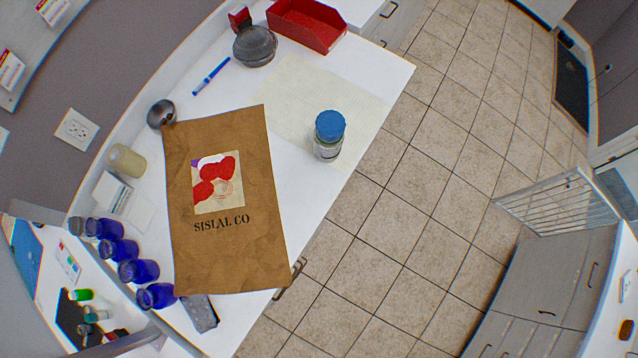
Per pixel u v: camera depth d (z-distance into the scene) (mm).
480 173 1564
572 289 745
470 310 1378
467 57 1768
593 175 1563
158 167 616
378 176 1560
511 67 1765
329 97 652
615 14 1097
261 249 573
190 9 560
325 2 732
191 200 597
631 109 1022
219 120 640
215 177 608
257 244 575
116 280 568
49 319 505
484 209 1513
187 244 574
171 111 643
